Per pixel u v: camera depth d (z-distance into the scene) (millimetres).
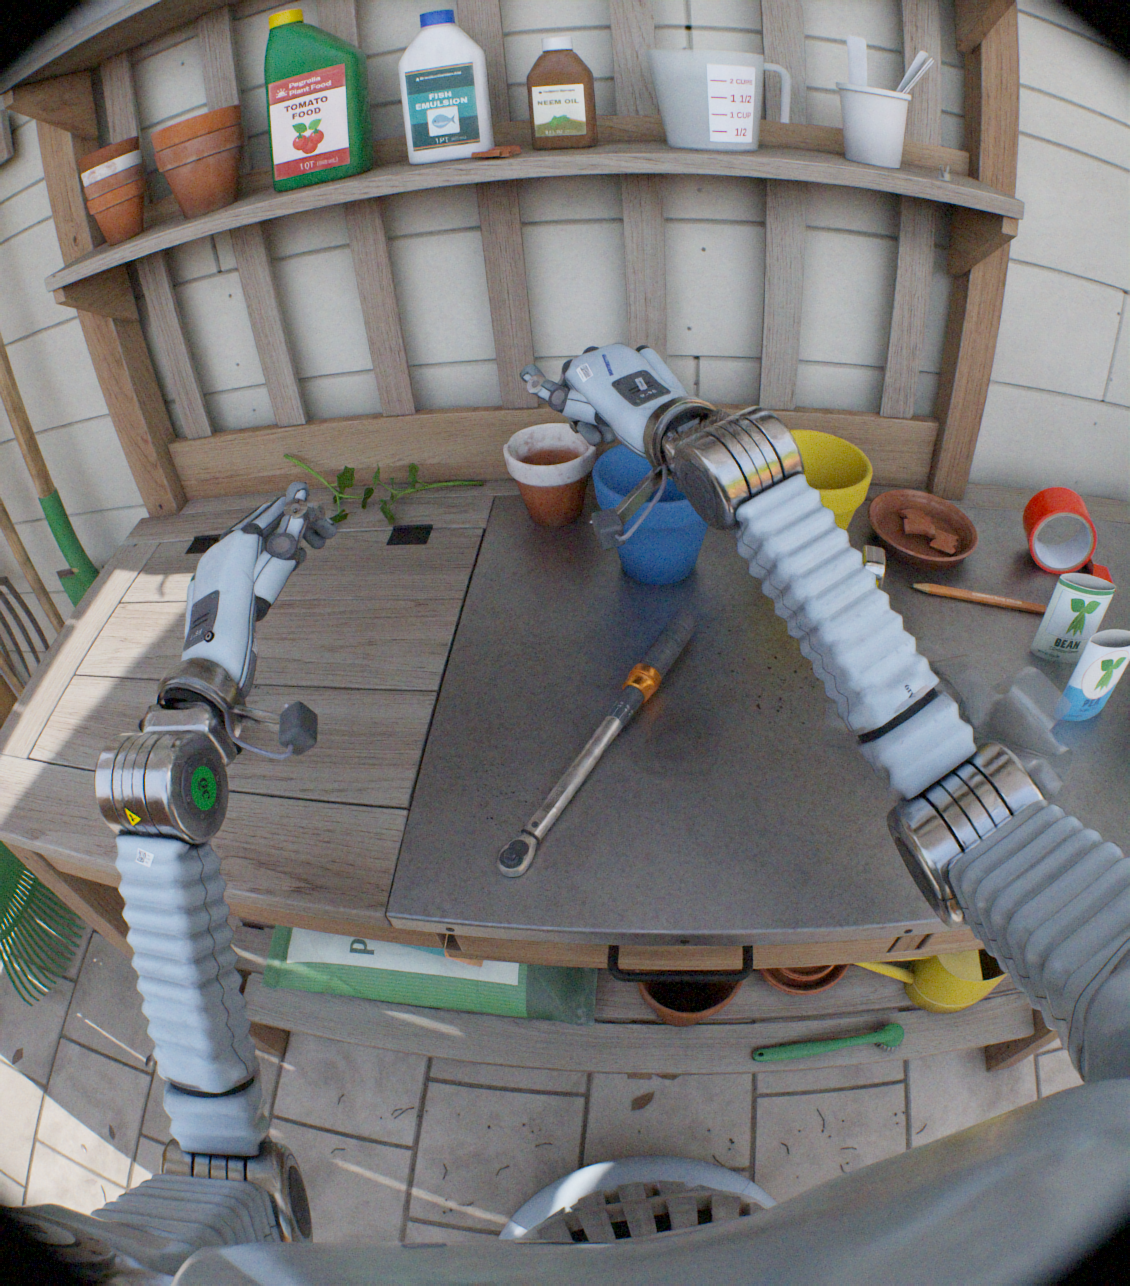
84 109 537
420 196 724
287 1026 1051
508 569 808
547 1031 1048
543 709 663
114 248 593
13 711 698
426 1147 1075
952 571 763
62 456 998
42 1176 885
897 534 805
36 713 694
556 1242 129
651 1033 1034
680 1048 1011
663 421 521
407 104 536
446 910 525
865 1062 951
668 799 586
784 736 621
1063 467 872
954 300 710
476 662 710
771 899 513
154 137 520
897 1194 91
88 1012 1222
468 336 854
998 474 901
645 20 525
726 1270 78
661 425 522
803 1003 1042
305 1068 1184
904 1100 1056
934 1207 78
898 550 760
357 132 558
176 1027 350
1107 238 619
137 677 728
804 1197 124
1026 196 617
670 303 803
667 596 760
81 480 1033
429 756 632
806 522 450
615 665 695
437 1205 987
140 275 742
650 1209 512
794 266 711
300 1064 1190
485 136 566
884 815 553
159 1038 349
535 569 805
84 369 883
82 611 825
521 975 1038
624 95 592
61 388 904
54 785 618
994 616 707
